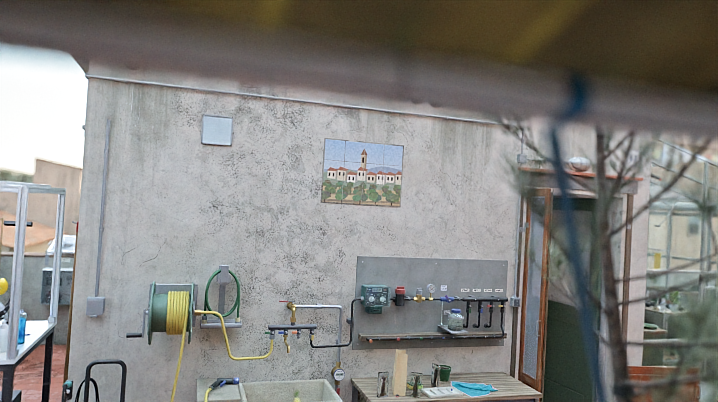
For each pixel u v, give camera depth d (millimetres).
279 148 3718
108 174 3393
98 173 3375
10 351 2848
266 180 3692
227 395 3285
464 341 4128
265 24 585
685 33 629
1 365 2836
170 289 3492
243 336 3639
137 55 548
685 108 751
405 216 3997
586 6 574
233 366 3619
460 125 4138
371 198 3914
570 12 583
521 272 4293
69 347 3560
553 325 5243
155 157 3475
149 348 3462
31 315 6249
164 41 545
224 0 545
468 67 656
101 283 3378
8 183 2871
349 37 614
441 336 3983
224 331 3397
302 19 579
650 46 653
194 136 3549
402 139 3994
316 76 600
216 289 3588
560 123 732
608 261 1745
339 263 3843
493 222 4219
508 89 665
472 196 4164
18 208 2854
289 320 3732
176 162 3515
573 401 4938
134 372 3434
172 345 3503
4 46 521
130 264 3432
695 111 756
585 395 4816
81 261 3346
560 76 699
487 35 619
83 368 3347
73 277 3565
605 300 1736
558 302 5184
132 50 542
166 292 3485
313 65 593
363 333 3874
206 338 3567
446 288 4083
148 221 3463
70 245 6529
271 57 578
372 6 562
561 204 862
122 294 3415
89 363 3178
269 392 3589
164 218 3491
